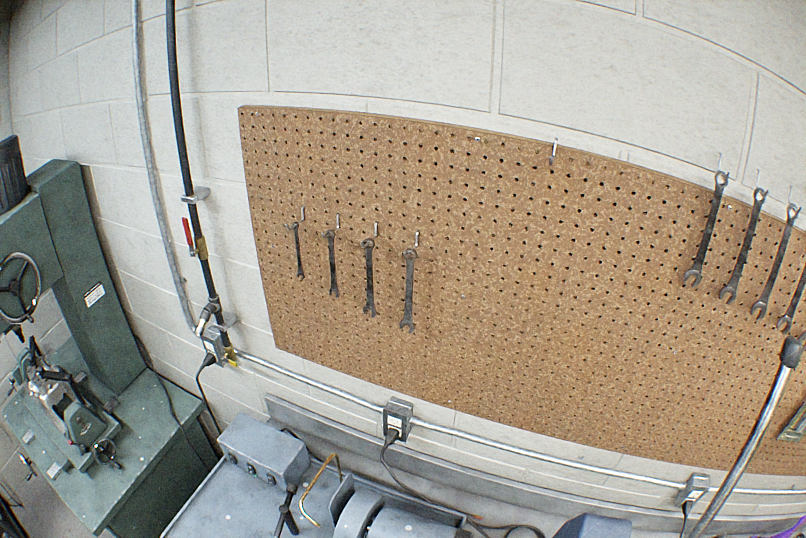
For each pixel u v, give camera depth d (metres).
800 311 0.529
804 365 0.561
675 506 0.871
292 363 1.213
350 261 0.897
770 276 0.511
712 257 0.587
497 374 0.900
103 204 1.250
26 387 1.249
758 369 0.627
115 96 0.968
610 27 0.505
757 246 0.534
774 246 0.516
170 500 1.501
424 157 0.717
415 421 1.094
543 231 0.701
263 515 0.972
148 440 1.359
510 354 0.859
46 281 1.090
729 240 0.558
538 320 0.793
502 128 0.664
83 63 0.957
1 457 1.513
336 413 1.259
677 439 0.795
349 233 0.861
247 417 1.101
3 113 1.306
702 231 0.579
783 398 0.618
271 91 0.792
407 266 0.804
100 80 0.962
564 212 0.669
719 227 0.558
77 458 1.140
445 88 0.665
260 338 1.214
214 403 1.601
